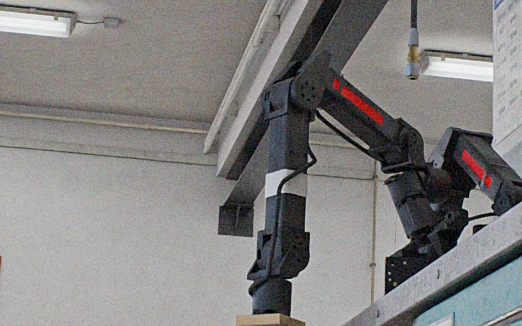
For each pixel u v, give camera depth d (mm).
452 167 2428
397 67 8017
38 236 8838
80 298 8774
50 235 8852
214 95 8671
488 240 1346
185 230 9009
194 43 7797
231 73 8256
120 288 8834
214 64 8118
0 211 8841
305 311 8995
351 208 9240
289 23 6638
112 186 9008
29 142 8965
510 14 3276
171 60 8087
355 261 9144
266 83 7274
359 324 1867
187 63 8124
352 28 5932
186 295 8893
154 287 8873
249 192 8718
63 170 8982
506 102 3246
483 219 9376
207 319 8873
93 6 7334
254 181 8454
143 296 8845
